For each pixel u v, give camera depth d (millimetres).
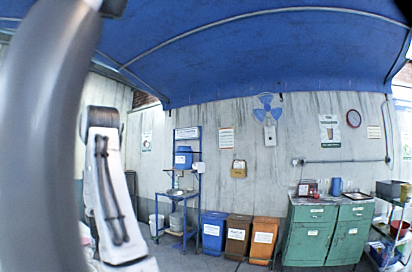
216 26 1118
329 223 963
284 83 1638
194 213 2303
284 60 1303
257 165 1857
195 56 1549
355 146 1130
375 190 836
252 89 1884
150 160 2849
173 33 1260
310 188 1328
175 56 1587
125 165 3259
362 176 1046
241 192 1947
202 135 2306
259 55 1339
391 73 519
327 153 1361
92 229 357
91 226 355
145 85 2186
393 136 720
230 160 2059
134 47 1452
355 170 1117
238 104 2025
